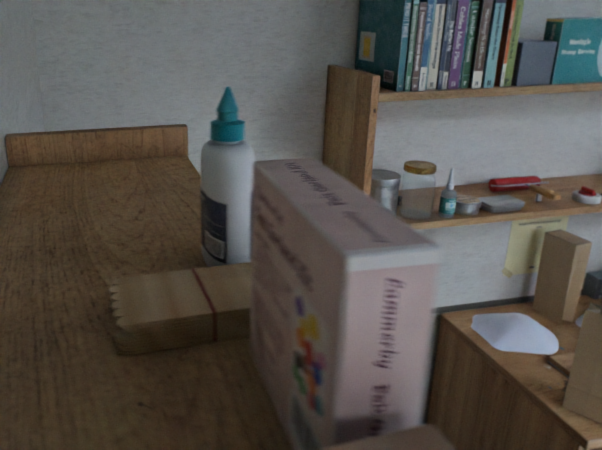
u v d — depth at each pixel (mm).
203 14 1338
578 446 1266
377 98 1232
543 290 1708
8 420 284
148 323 331
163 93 1377
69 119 1352
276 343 277
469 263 1723
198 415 286
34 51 1235
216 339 345
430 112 1537
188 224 529
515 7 1251
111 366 325
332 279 200
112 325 366
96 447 266
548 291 1691
